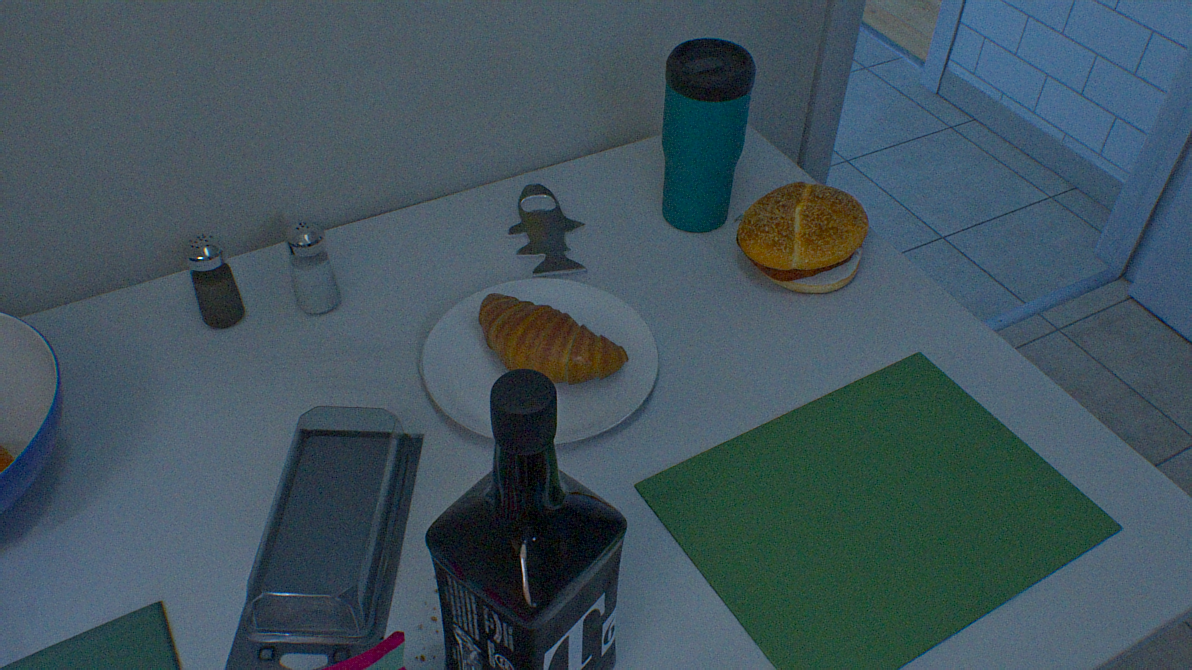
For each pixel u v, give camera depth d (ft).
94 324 2.977
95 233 3.005
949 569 2.447
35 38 2.598
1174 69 6.858
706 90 2.984
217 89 2.916
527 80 3.424
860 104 8.631
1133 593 2.431
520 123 3.521
